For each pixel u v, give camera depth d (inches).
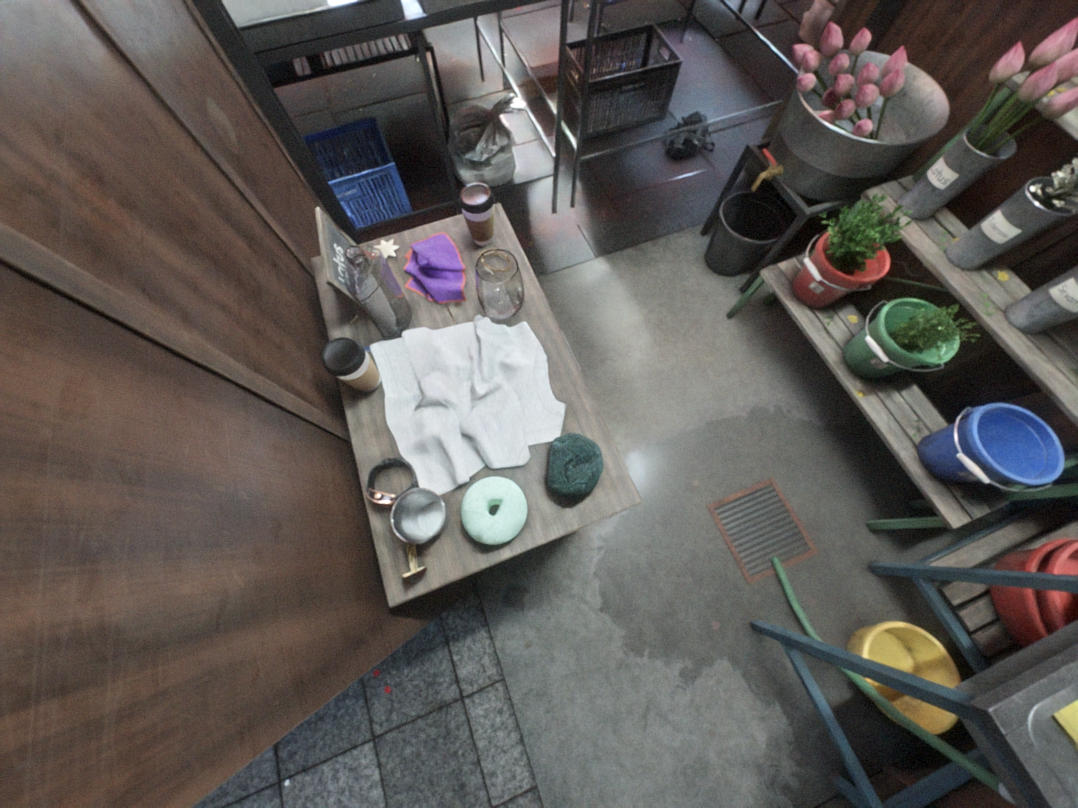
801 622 49.35
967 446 40.28
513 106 68.79
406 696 47.99
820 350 51.82
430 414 24.60
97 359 10.84
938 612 45.33
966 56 45.27
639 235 73.97
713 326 66.73
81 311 10.89
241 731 11.05
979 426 43.85
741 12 97.77
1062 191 34.09
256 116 32.50
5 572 7.44
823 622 50.54
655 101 81.23
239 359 17.51
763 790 44.51
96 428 10.12
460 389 25.53
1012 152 37.83
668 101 81.92
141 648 9.28
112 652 8.68
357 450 24.62
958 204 50.46
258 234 24.37
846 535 54.37
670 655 49.35
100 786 7.67
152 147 16.86
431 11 42.47
